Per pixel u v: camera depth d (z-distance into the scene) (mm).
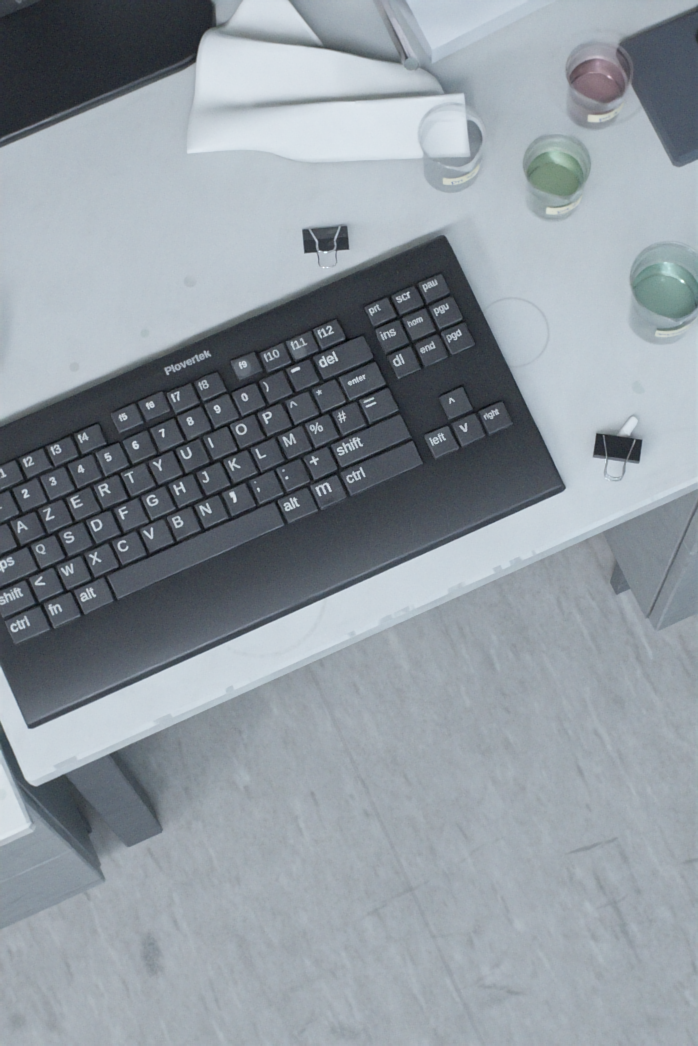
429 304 1824
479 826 2660
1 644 1778
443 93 1857
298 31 1880
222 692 1784
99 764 2190
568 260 1853
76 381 1835
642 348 1837
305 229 1857
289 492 1800
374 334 1820
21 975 2629
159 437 1798
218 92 1876
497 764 2675
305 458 1798
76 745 1775
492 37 1894
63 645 1778
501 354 1820
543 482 1805
